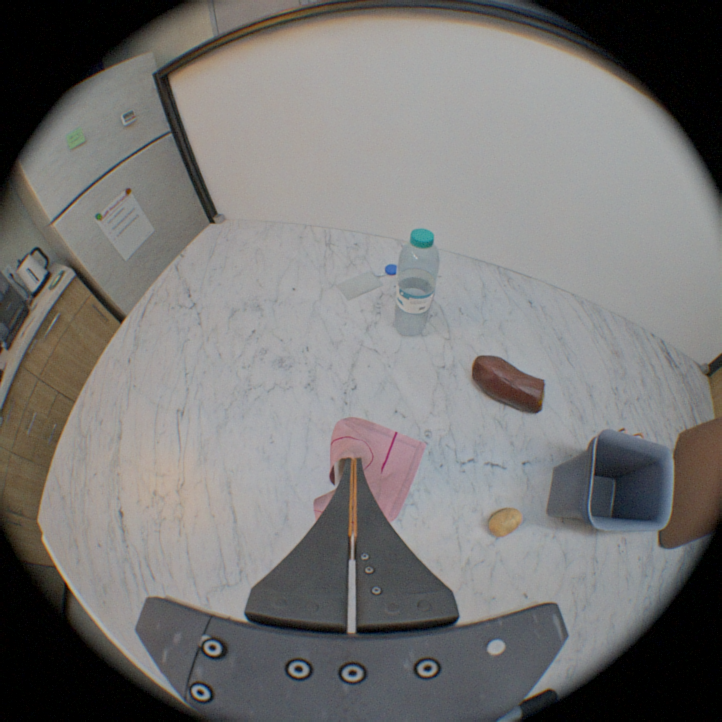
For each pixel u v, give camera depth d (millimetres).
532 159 350
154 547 318
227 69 327
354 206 613
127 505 353
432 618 62
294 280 601
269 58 305
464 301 543
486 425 412
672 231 258
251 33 238
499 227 510
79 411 457
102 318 1003
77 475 372
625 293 451
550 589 255
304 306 558
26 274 601
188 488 379
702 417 323
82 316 877
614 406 396
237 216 765
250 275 624
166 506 360
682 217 216
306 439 420
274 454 410
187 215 1150
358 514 122
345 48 274
